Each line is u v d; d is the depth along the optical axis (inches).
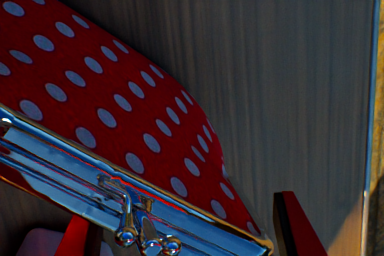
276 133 10.78
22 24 7.10
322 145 11.21
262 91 10.30
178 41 9.44
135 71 8.00
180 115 8.22
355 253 12.79
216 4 9.34
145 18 9.12
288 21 9.83
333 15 10.02
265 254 7.41
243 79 10.08
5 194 9.79
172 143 7.46
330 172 11.56
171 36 9.37
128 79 7.72
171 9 9.17
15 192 9.82
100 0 8.80
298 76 10.37
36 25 7.22
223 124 10.37
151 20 9.16
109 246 10.86
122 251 10.99
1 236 10.12
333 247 12.51
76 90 6.77
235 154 10.73
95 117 6.68
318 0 9.82
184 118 8.27
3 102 5.87
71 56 7.21
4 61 6.35
